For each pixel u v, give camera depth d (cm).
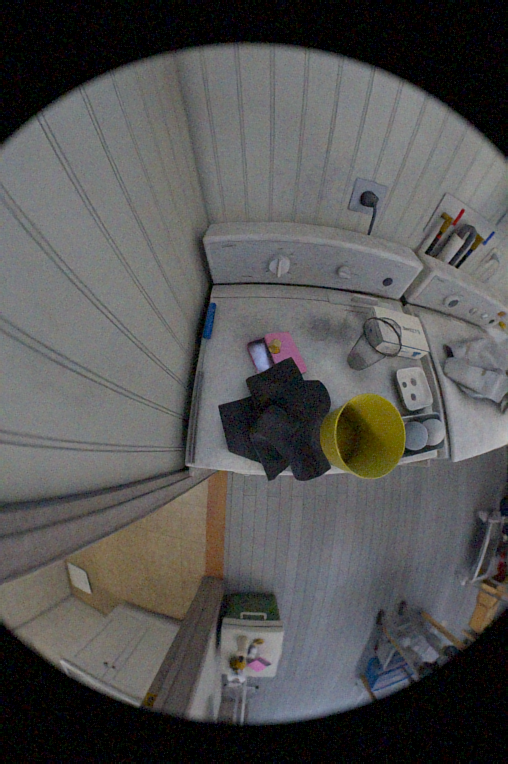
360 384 41.3
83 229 10.9
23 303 7.5
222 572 92.0
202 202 40.8
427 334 43.3
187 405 47.2
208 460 37.5
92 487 15.1
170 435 37.1
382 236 45.8
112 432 19.8
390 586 72.0
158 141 13.9
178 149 19.9
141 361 26.5
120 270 18.5
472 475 93.3
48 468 10.1
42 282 8.8
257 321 48.8
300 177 33.3
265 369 43.9
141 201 17.7
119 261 17.9
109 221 13.8
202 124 18.7
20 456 7.6
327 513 104.2
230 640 45.6
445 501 91.5
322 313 49.0
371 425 31.5
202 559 96.1
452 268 35.4
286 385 37.4
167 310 33.4
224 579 89.6
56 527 8.1
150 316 27.7
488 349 37.0
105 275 16.2
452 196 19.8
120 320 20.6
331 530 99.3
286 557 94.7
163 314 32.0
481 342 36.6
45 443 10.3
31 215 5.2
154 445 30.4
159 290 29.3
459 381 35.0
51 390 11.3
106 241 14.6
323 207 41.6
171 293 34.1
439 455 35.2
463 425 32.3
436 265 35.0
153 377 30.4
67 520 9.6
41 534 6.5
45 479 9.5
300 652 53.7
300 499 109.5
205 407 41.5
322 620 68.2
